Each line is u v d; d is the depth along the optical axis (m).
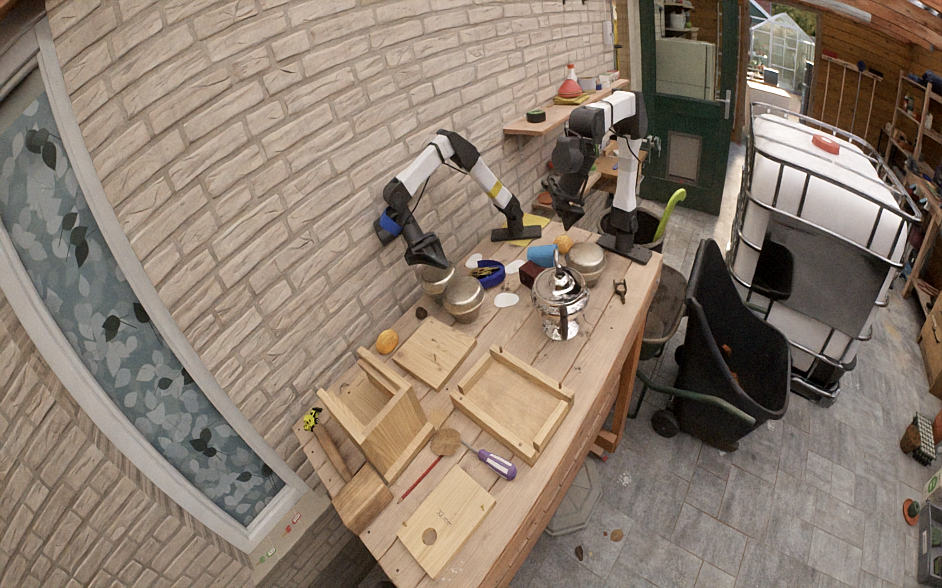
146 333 0.611
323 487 1.099
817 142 1.151
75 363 0.430
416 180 0.939
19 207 0.248
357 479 0.654
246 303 0.749
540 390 0.777
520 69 1.303
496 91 1.241
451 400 0.802
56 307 0.380
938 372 0.833
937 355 0.872
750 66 6.606
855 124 2.423
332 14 0.683
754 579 0.979
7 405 0.223
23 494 0.240
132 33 0.333
